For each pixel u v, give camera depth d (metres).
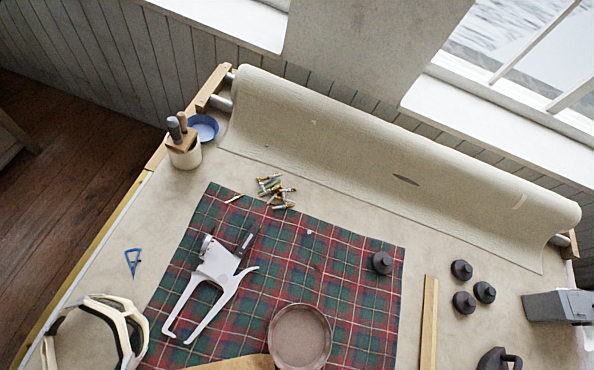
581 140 1.354
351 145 0.970
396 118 1.252
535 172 1.274
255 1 1.241
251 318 0.737
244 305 0.747
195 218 0.819
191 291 0.719
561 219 0.999
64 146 1.699
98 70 1.568
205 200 0.851
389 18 0.908
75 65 1.589
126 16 1.200
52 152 1.665
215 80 1.012
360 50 1.030
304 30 1.027
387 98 1.174
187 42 1.227
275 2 1.230
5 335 1.238
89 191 1.617
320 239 0.884
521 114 1.336
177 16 1.101
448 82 1.310
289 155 0.998
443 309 0.878
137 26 1.229
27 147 1.571
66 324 0.638
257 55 1.180
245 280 0.776
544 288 1.008
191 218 0.817
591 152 1.355
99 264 0.709
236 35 1.110
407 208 1.019
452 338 0.843
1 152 1.471
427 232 0.995
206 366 0.665
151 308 0.692
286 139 1.001
